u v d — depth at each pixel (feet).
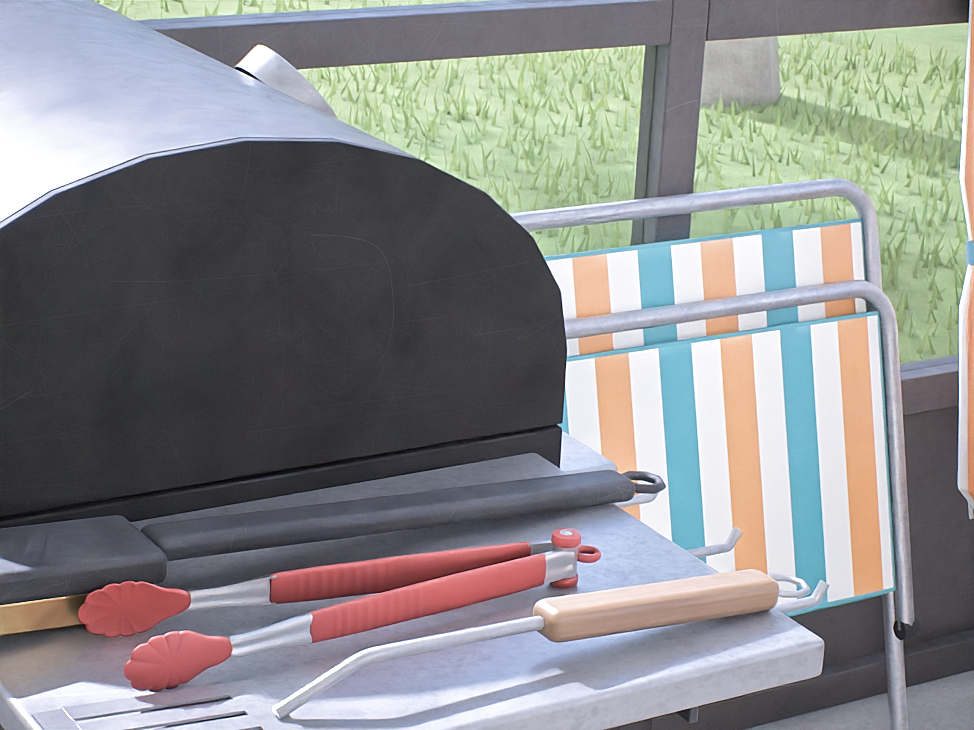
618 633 3.687
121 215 3.910
